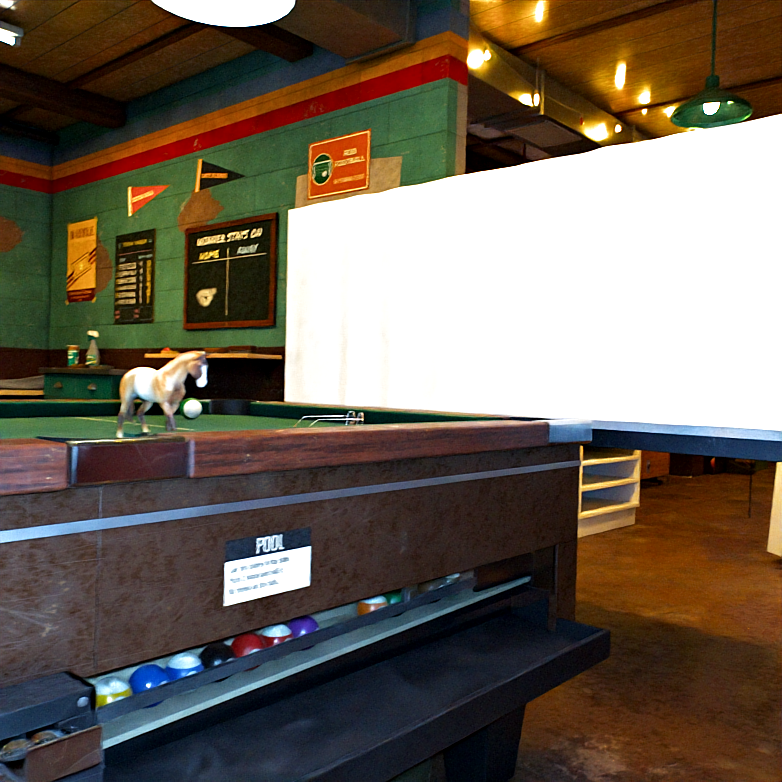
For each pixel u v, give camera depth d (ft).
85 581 2.846
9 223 19.304
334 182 13.206
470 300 7.160
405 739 3.631
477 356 7.112
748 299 5.605
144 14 13.328
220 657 3.742
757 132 5.563
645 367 6.101
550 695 7.216
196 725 3.682
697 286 5.825
